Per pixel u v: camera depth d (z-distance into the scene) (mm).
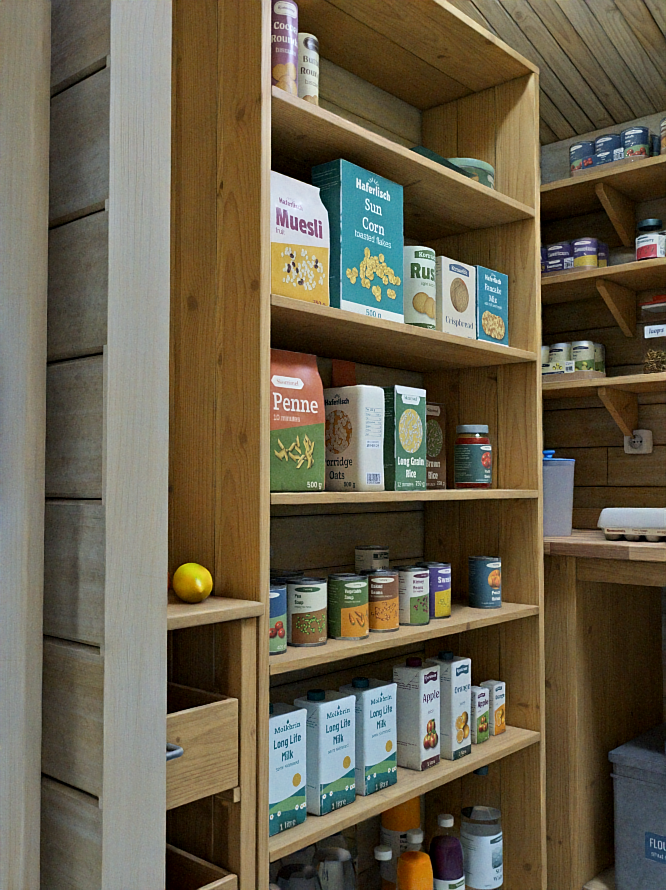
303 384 1458
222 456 1370
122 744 675
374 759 1552
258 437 1316
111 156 682
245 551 1328
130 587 684
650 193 2405
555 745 2024
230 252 1372
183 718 1174
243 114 1361
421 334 1631
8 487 655
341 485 1553
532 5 2149
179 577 1264
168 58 727
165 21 726
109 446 674
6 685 649
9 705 647
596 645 2077
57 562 714
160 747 702
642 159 2264
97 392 683
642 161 2204
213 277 1398
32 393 654
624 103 2431
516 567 1980
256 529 1313
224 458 1367
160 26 722
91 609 679
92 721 673
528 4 2151
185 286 1446
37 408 658
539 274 1980
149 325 705
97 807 666
